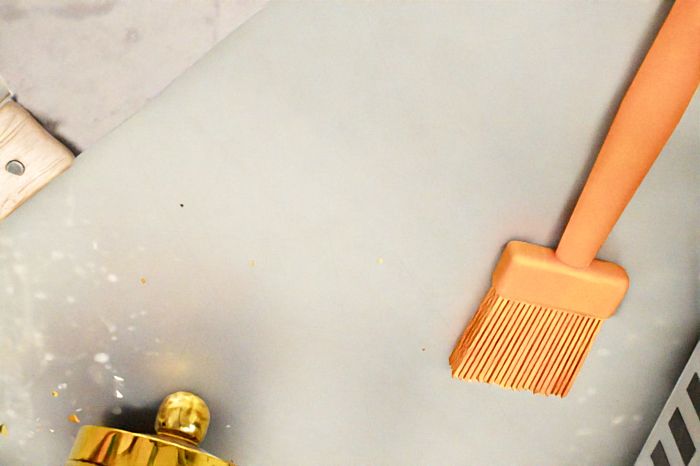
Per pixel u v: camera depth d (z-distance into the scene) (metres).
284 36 0.363
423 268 0.424
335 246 0.416
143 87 0.360
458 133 0.389
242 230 0.409
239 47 0.364
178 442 0.427
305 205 0.404
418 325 0.441
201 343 0.441
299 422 0.471
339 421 0.471
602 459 0.495
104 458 0.407
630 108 0.374
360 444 0.481
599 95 0.382
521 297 0.417
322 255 0.418
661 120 0.374
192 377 0.452
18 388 0.451
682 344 0.456
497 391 0.466
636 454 0.495
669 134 0.380
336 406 0.466
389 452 0.485
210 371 0.450
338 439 0.478
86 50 0.350
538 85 0.379
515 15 0.363
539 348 0.435
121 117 0.365
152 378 0.451
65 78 0.355
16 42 0.346
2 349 0.438
